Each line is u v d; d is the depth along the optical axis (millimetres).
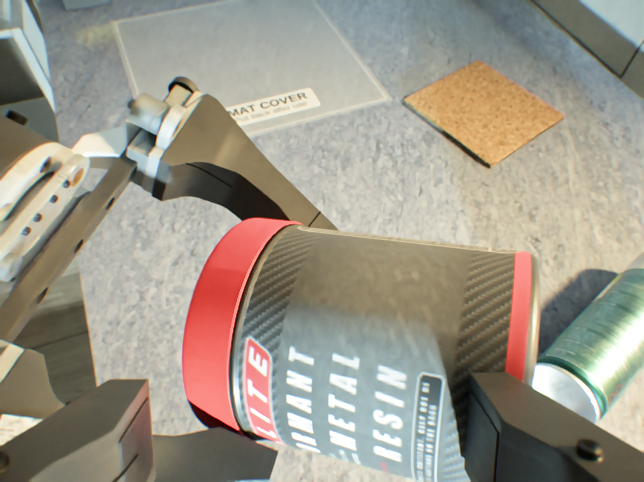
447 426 118
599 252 511
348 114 620
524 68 693
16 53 1387
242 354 136
